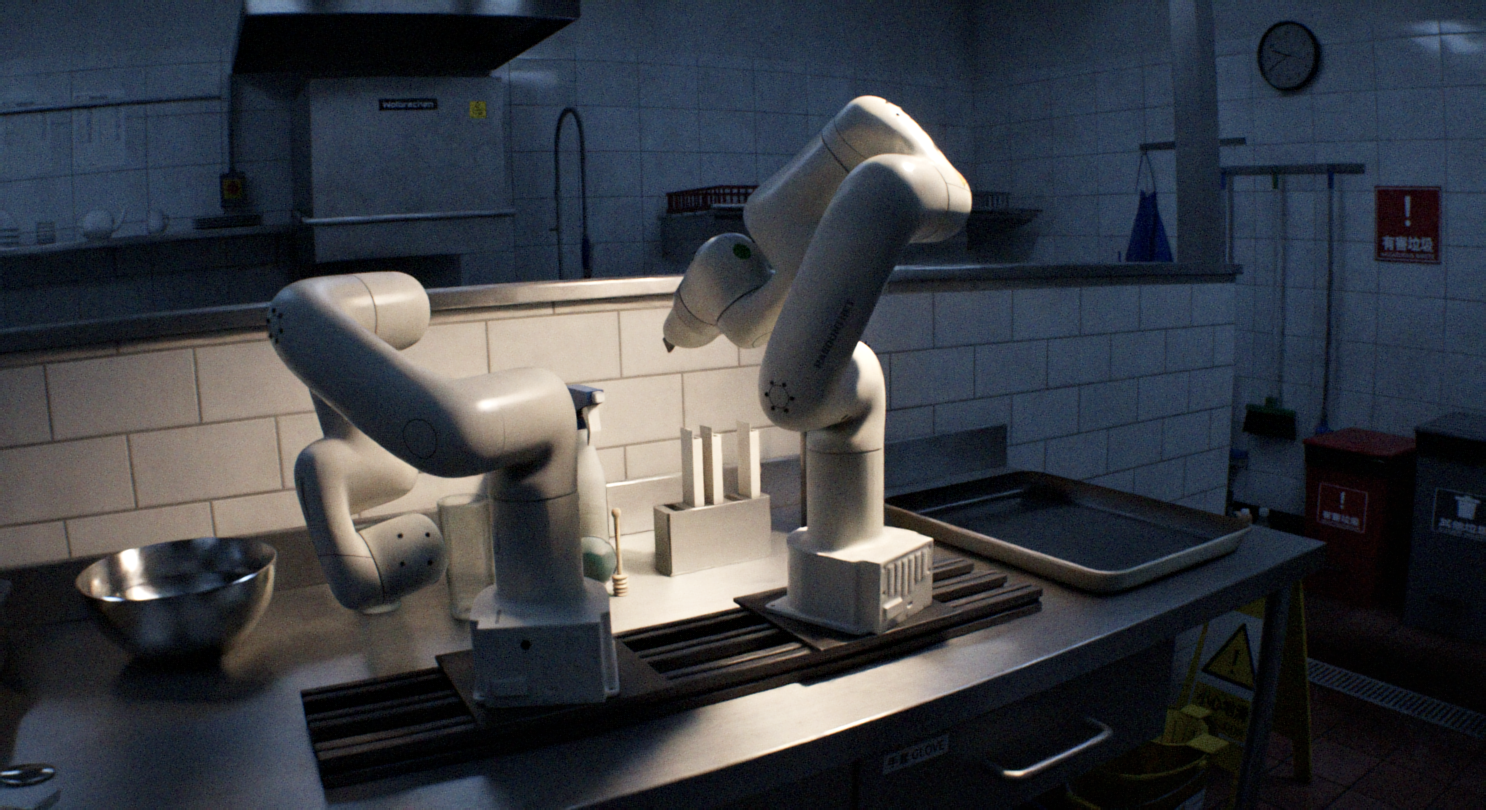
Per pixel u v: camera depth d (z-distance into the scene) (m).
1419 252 3.272
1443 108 3.078
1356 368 3.594
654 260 4.556
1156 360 2.104
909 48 5.093
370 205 3.128
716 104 4.593
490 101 3.271
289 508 1.272
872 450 1.015
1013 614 1.099
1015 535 1.418
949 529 1.374
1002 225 5.171
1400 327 3.394
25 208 3.211
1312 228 3.692
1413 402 3.378
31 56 3.121
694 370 1.545
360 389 0.786
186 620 0.945
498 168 3.322
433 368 1.346
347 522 0.935
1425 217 3.226
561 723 0.861
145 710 0.888
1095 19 4.517
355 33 3.724
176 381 1.177
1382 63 3.269
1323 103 3.543
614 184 4.406
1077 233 4.850
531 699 0.846
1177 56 2.151
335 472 0.934
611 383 1.480
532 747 0.846
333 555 0.926
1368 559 3.169
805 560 1.024
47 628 1.092
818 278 0.878
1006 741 1.017
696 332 1.123
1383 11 3.213
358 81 3.042
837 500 1.017
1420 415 3.356
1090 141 4.684
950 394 1.808
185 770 0.777
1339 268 3.607
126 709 0.887
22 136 3.157
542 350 1.420
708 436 1.320
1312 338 3.765
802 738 0.853
